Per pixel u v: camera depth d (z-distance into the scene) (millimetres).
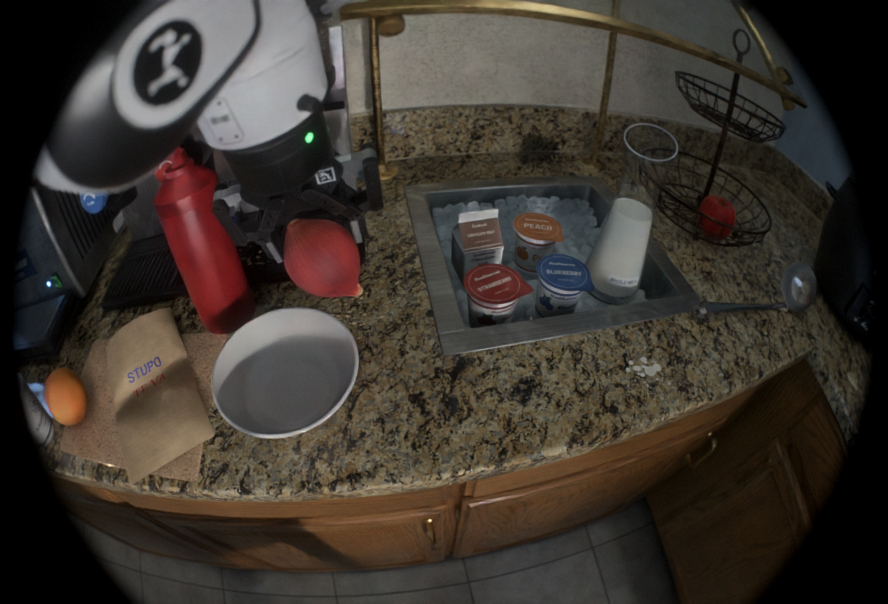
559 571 970
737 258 564
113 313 461
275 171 225
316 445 349
